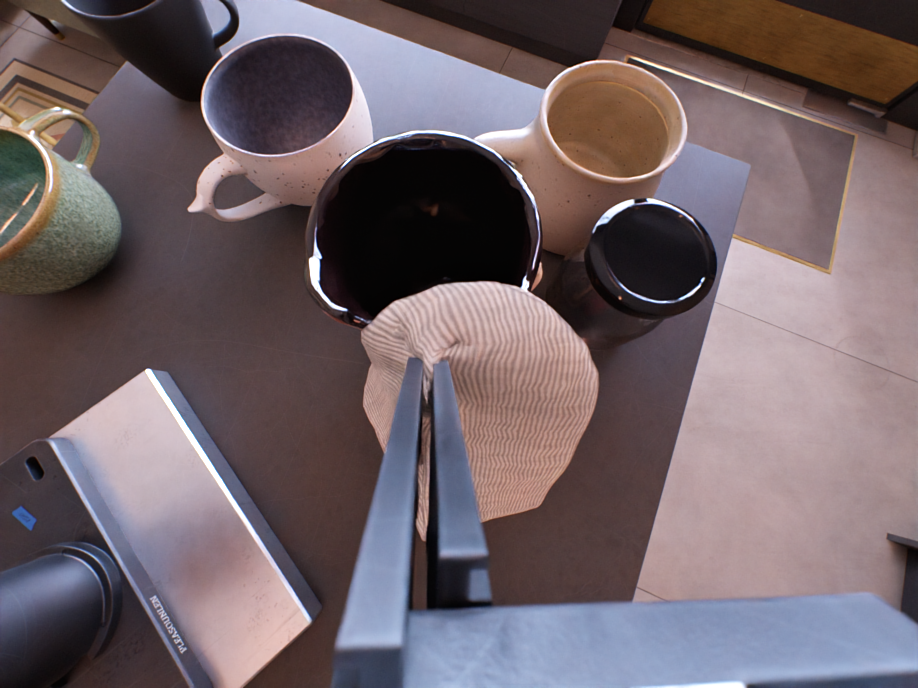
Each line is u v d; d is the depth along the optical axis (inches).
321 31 12.41
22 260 7.90
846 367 42.25
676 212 7.04
